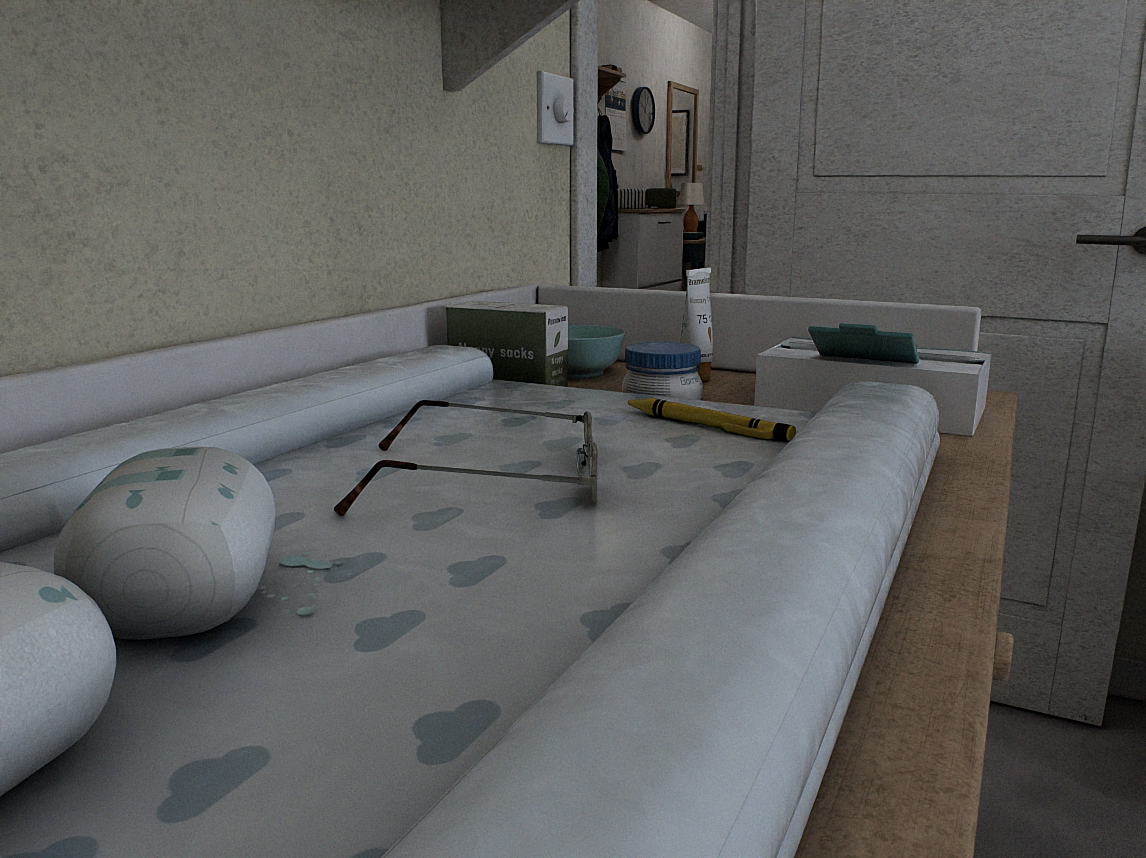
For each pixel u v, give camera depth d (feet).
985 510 1.800
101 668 0.827
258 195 2.400
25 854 0.725
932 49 5.662
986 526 1.711
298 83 2.479
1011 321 5.806
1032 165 5.535
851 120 6.000
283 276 2.517
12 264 1.825
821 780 0.897
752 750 0.735
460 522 1.497
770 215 6.408
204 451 1.210
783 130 6.230
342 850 0.738
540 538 1.427
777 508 1.256
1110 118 5.274
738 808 0.674
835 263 6.261
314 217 2.599
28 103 1.813
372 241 2.842
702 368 3.036
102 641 0.837
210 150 2.241
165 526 1.016
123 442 1.609
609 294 3.401
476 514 1.535
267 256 2.454
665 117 20.616
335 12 2.573
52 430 1.806
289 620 1.147
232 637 1.101
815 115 6.119
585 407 2.318
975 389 2.332
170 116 2.123
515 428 2.107
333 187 2.654
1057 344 5.690
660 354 2.627
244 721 0.922
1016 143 5.551
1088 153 5.371
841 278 6.264
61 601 0.813
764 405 2.626
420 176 3.023
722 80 6.497
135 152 2.051
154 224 2.121
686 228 21.562
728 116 6.502
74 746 0.874
